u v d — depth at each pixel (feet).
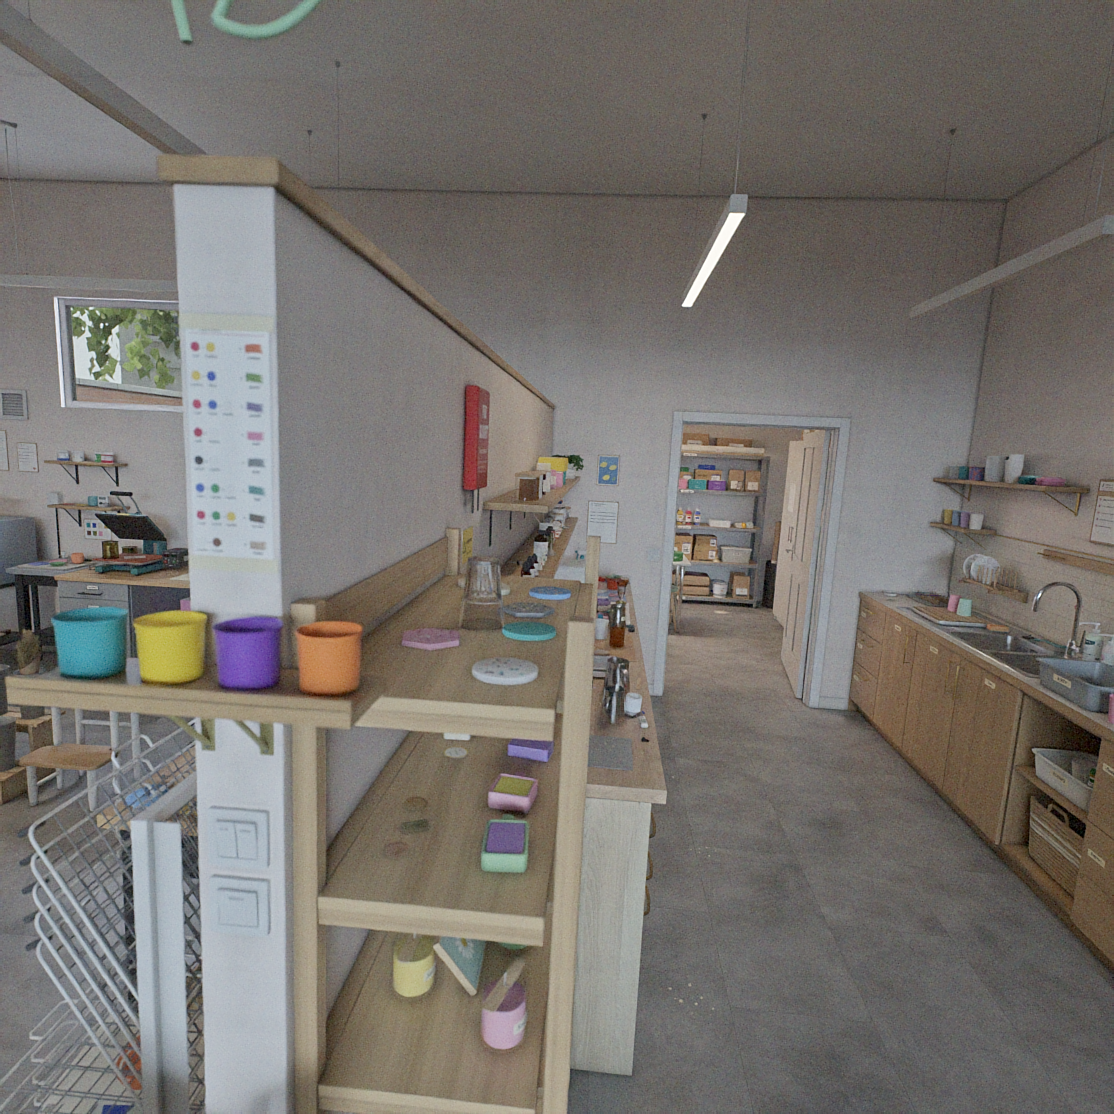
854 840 10.826
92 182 16.057
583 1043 6.564
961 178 13.578
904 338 15.141
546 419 14.339
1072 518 11.920
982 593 14.485
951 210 14.682
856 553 15.934
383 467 4.024
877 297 15.058
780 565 24.616
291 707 2.449
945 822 11.519
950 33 9.093
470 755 4.596
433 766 4.415
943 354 15.128
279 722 2.459
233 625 2.709
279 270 2.657
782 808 11.697
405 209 15.578
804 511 18.177
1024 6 8.524
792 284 15.157
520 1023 3.491
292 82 11.099
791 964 8.114
